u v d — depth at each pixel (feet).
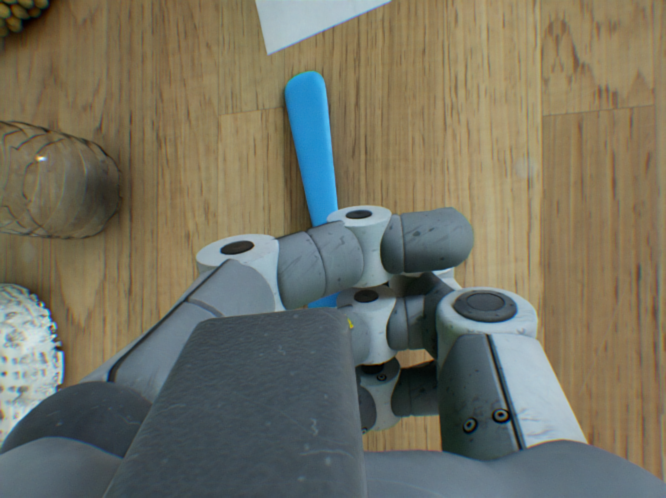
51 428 0.194
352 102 0.707
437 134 0.660
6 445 0.196
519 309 0.403
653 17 0.570
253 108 0.769
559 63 0.607
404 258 0.431
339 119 0.714
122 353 0.257
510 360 0.333
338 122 0.715
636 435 0.566
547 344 0.603
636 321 0.569
